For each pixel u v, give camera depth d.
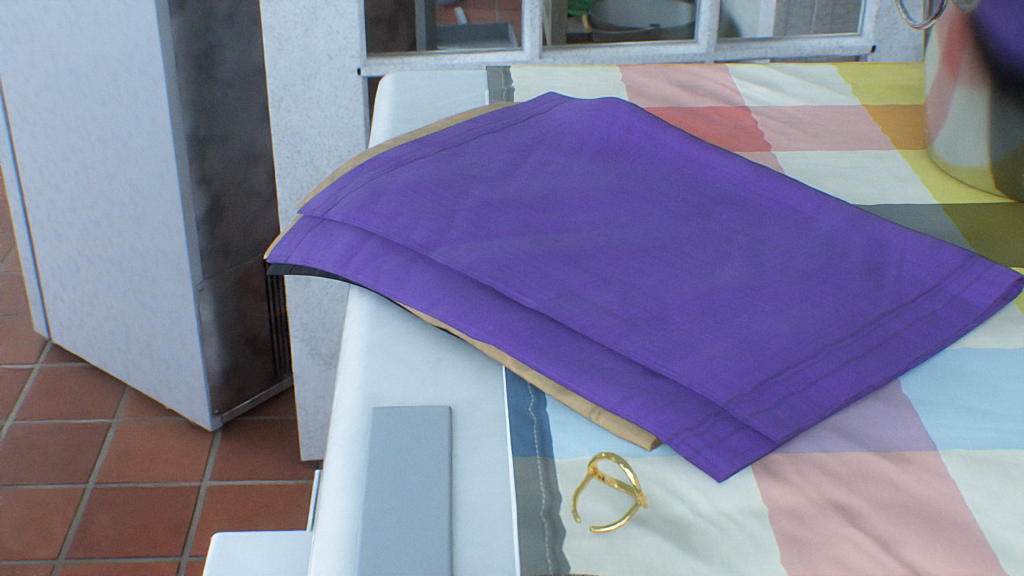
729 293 0.488
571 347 0.459
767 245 0.523
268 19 1.513
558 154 0.603
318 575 0.376
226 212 1.768
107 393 1.999
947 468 0.415
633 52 1.601
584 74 0.737
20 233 2.028
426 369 0.467
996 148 0.577
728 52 1.614
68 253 1.952
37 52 1.789
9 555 1.669
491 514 0.395
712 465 0.407
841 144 0.649
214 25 1.652
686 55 1.608
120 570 1.645
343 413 0.446
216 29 1.656
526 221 0.540
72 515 1.740
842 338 0.461
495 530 0.388
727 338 0.459
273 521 1.731
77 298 1.988
